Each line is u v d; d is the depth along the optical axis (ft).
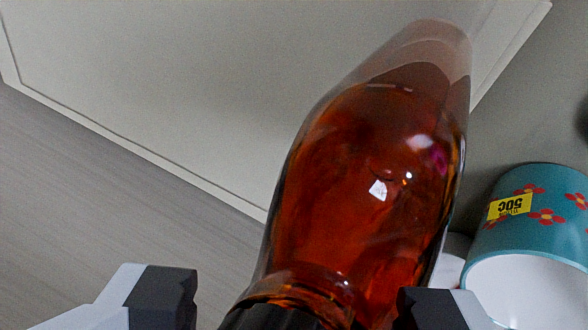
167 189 1.743
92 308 0.266
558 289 1.077
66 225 1.566
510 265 1.143
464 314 0.290
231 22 1.064
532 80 0.967
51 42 1.390
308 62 1.047
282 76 1.104
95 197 1.651
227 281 1.592
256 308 0.288
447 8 0.842
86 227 1.579
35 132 1.744
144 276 0.302
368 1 0.895
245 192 1.479
